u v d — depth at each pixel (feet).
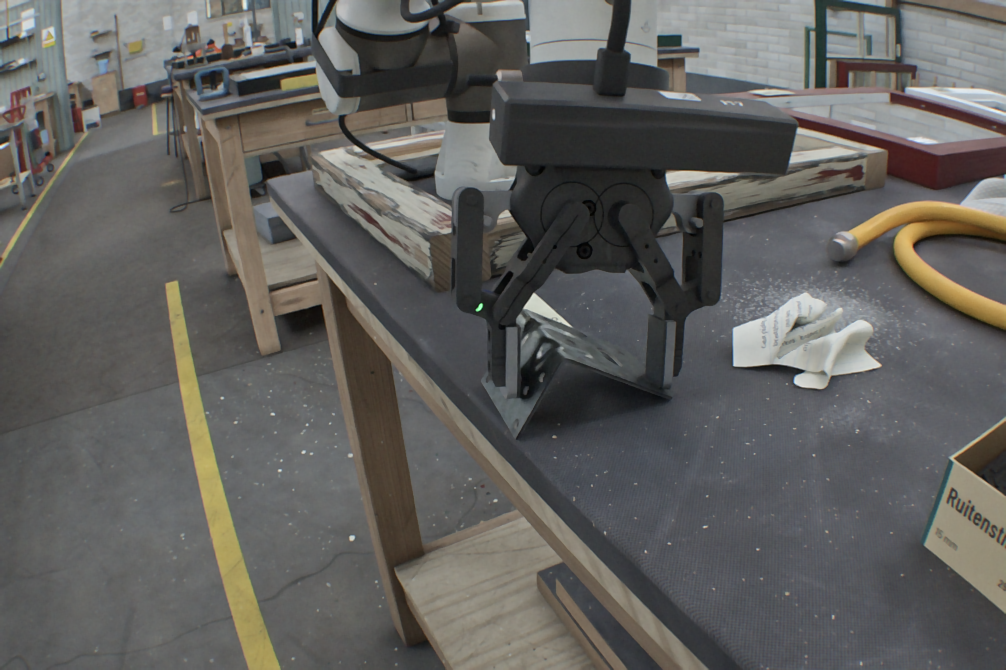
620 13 0.798
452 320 1.576
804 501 0.957
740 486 1.004
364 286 1.802
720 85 17.117
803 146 2.561
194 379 7.239
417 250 1.757
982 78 10.395
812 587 0.806
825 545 0.870
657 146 0.870
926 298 1.537
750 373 1.292
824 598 0.785
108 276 10.566
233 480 5.623
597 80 0.852
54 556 4.636
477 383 1.324
